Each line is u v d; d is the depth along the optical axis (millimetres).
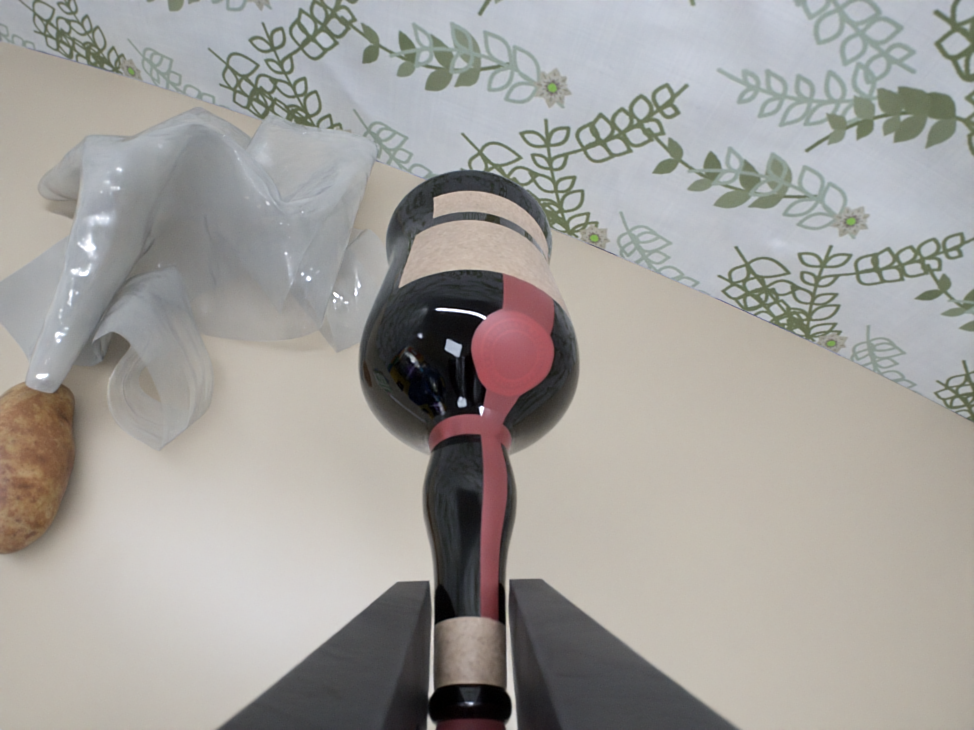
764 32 286
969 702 325
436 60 375
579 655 60
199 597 280
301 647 279
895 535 384
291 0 367
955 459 436
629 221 436
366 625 73
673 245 440
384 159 470
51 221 379
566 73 352
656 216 423
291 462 328
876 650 335
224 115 470
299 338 371
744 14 282
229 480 315
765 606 337
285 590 291
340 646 64
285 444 332
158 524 294
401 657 60
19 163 402
